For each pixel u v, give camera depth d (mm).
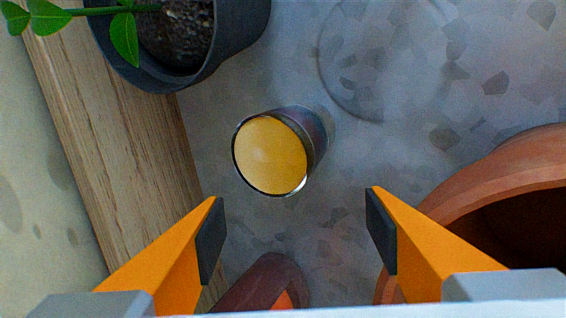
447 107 235
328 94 266
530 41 205
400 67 239
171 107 343
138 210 313
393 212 103
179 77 239
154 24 227
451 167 246
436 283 71
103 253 304
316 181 295
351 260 306
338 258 311
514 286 60
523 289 59
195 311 368
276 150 229
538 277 62
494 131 228
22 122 272
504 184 116
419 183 260
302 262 330
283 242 331
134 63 215
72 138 270
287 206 316
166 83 241
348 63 252
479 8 210
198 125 327
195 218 110
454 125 237
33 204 278
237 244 357
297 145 221
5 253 263
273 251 340
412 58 234
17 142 269
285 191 237
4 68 262
